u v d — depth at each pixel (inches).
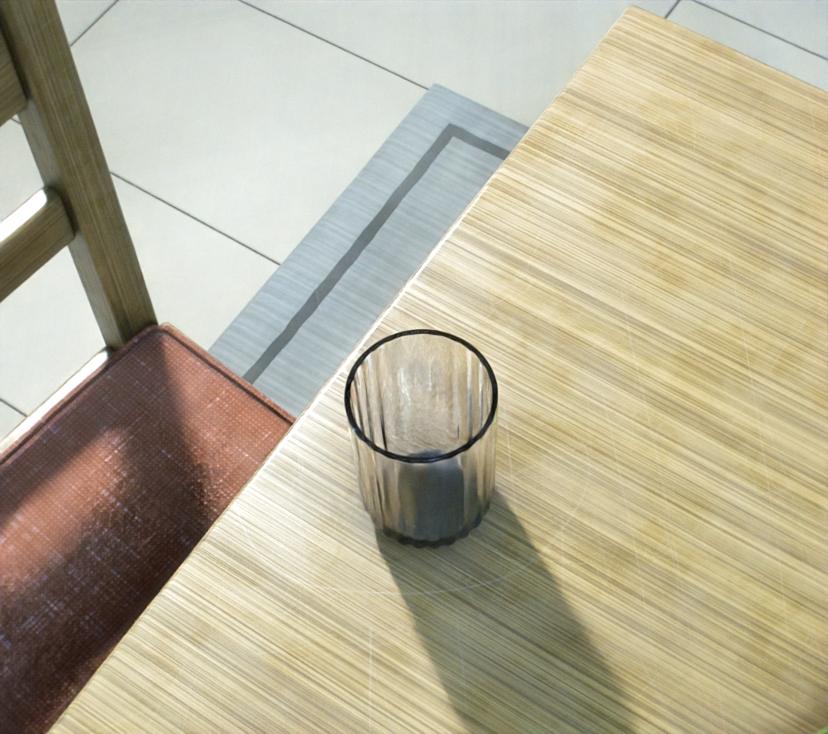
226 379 43.36
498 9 76.30
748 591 27.79
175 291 68.02
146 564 40.08
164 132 72.86
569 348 30.63
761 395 29.92
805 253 31.65
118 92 74.31
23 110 37.05
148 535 40.50
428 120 72.39
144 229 69.87
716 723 26.52
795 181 32.63
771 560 28.09
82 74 75.03
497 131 71.91
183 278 68.37
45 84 35.86
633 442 29.48
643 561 28.18
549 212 32.40
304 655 27.45
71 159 38.28
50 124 36.85
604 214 32.33
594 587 27.94
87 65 75.34
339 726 26.74
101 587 39.78
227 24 76.42
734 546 28.27
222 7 77.06
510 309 31.16
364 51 75.13
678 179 32.75
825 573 27.92
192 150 72.21
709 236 31.95
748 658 27.12
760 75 34.23
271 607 27.95
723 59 34.51
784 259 31.58
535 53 74.68
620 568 28.12
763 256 31.64
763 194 32.48
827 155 32.98
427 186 70.36
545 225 32.23
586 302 31.19
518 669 27.18
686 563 28.12
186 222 69.99
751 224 32.08
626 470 29.17
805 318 30.81
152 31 76.38
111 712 26.99
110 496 41.16
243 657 27.46
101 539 40.48
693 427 29.60
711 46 34.73
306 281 67.84
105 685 27.26
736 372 30.21
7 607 39.52
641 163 33.01
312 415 30.03
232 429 42.24
